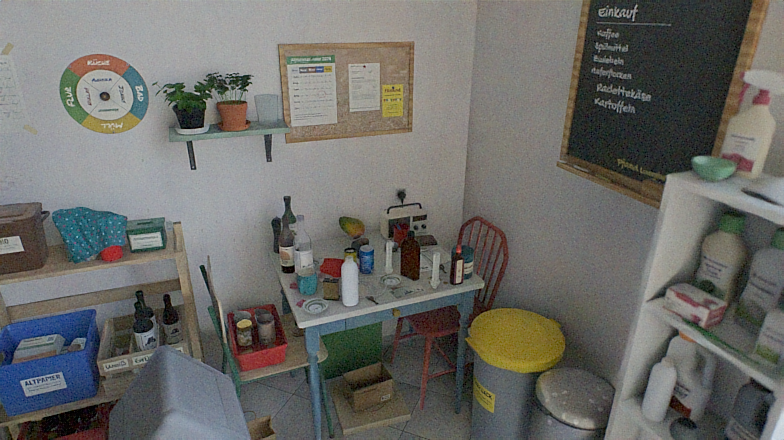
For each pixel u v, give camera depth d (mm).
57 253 1949
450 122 2515
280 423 2354
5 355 1913
